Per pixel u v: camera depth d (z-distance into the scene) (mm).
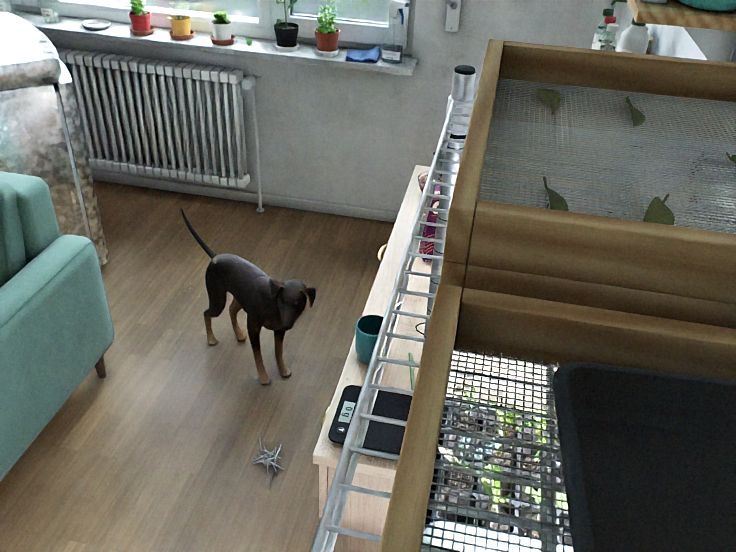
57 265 2180
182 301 3032
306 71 3324
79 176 2897
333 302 3075
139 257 3299
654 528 329
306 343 2838
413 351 1678
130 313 2948
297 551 2061
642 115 663
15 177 2208
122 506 2163
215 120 3497
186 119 3472
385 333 452
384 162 3505
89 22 3357
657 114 671
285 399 2571
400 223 2181
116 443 2367
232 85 3313
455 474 900
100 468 2279
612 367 379
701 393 375
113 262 3255
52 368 2188
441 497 876
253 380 2646
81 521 2114
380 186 3585
